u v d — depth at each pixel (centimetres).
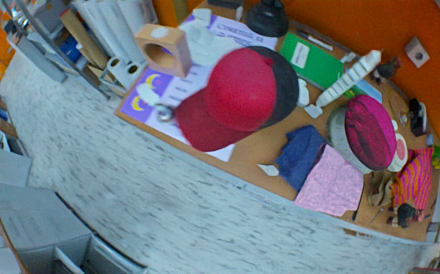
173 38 29.6
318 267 101.3
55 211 84.7
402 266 83.6
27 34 66.2
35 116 132.0
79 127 129.8
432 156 36.1
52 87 142.6
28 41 73.5
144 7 62.8
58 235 65.8
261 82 24.6
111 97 138.4
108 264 86.5
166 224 111.4
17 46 61.1
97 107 135.5
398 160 31.6
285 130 38.2
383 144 28.5
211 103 29.1
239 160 36.1
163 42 29.5
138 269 91.7
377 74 40.1
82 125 130.4
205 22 47.1
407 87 42.3
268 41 45.7
